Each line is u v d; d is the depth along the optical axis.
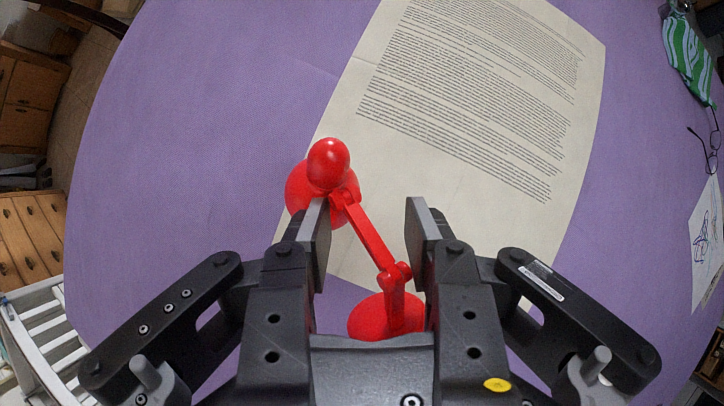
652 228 0.257
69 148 1.133
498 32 0.244
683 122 0.239
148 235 0.271
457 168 0.258
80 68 1.079
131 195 0.268
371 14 0.246
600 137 0.250
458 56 0.248
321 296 0.271
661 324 0.271
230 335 0.068
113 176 0.266
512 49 0.245
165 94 0.256
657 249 0.260
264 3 0.246
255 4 0.246
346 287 0.270
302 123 0.257
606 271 0.264
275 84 0.254
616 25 0.232
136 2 0.571
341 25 0.248
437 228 0.089
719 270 0.256
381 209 0.263
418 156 0.258
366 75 0.252
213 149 0.261
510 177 0.257
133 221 0.271
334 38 0.249
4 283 0.376
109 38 1.061
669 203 0.253
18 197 0.701
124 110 0.258
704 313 0.269
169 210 0.268
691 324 0.272
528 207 0.259
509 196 0.259
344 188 0.115
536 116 0.251
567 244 0.262
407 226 0.114
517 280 0.064
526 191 0.258
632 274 0.264
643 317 0.270
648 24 0.225
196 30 0.249
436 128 0.255
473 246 0.264
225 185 0.264
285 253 0.073
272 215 0.265
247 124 0.258
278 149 0.260
